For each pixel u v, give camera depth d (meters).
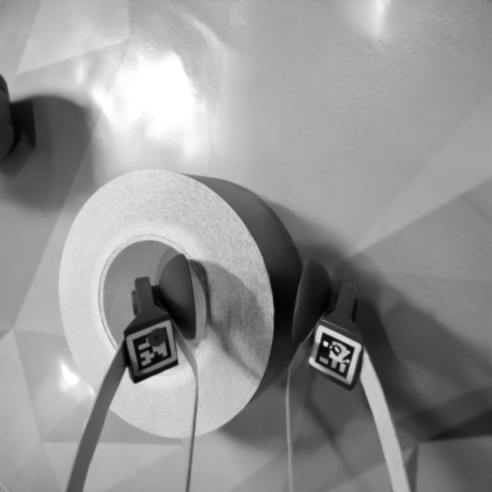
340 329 0.160
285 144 0.227
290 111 0.225
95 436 0.130
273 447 0.245
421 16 0.193
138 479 0.296
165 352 0.167
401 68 0.198
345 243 0.217
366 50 0.205
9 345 0.351
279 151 0.229
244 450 0.254
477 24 0.183
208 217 0.199
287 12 0.221
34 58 0.312
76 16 0.289
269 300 0.189
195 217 0.203
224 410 0.204
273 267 0.196
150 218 0.215
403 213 0.203
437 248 0.197
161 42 0.259
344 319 0.165
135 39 0.268
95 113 0.288
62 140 0.305
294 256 0.222
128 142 0.277
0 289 0.351
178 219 0.207
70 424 0.324
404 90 0.198
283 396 0.239
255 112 0.234
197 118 0.251
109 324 0.237
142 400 0.227
